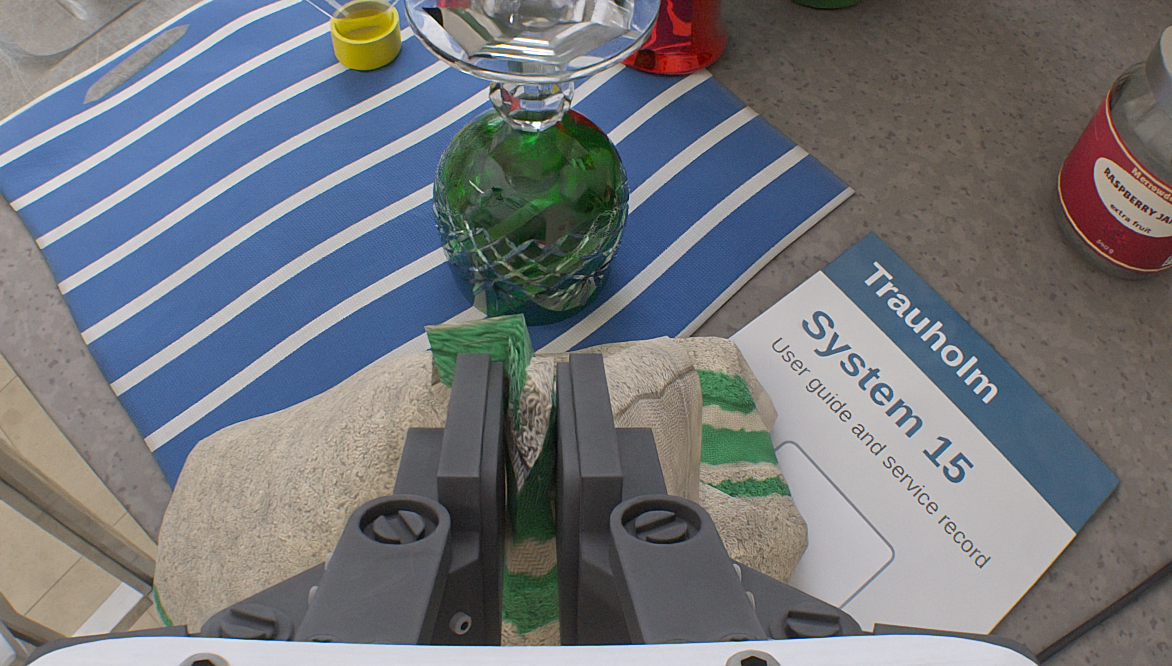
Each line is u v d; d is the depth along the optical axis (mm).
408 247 380
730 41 445
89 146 407
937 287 376
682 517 112
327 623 89
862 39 450
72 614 1161
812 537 318
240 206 390
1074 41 460
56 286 369
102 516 1236
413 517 108
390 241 381
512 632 157
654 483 126
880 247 381
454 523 114
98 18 461
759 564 283
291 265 375
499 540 125
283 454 230
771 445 319
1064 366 358
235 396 345
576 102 421
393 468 170
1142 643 298
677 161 405
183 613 283
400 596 93
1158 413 347
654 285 372
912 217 394
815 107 425
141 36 443
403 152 405
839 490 327
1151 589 309
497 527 118
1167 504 326
